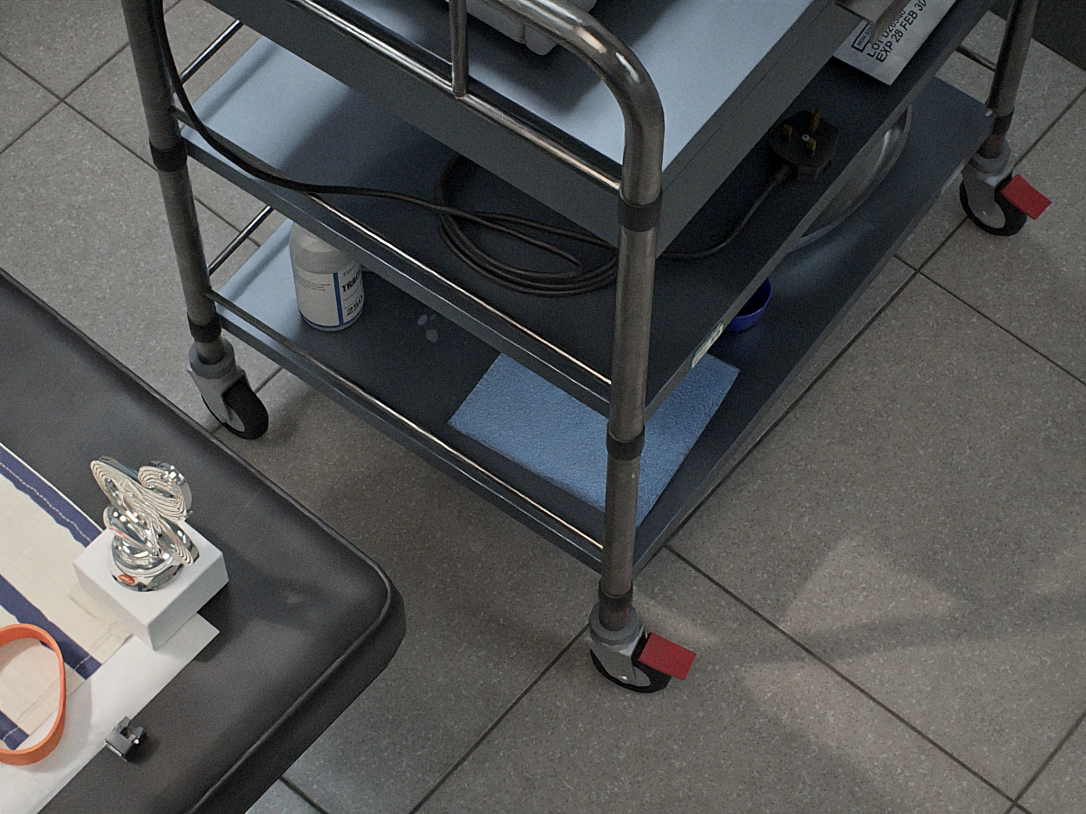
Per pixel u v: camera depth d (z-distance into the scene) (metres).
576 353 1.867
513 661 2.222
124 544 1.356
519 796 2.158
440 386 2.154
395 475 2.316
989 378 2.372
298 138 1.965
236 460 1.463
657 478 2.100
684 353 1.867
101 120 2.519
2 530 1.428
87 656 1.388
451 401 2.147
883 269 2.434
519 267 1.905
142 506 1.303
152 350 2.382
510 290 1.895
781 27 1.642
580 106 1.608
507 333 1.875
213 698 1.378
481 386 2.144
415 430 2.079
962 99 2.314
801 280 2.211
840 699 2.205
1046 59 2.566
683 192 1.644
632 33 1.639
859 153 1.963
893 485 2.314
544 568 2.269
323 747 2.180
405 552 2.276
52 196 2.472
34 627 1.378
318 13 1.658
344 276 2.112
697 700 2.204
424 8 1.648
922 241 2.451
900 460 2.327
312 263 2.088
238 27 1.962
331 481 2.312
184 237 2.068
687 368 1.879
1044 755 2.179
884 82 1.984
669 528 2.099
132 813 1.343
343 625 1.404
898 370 2.376
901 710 2.200
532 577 2.264
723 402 2.148
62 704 1.355
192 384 2.364
